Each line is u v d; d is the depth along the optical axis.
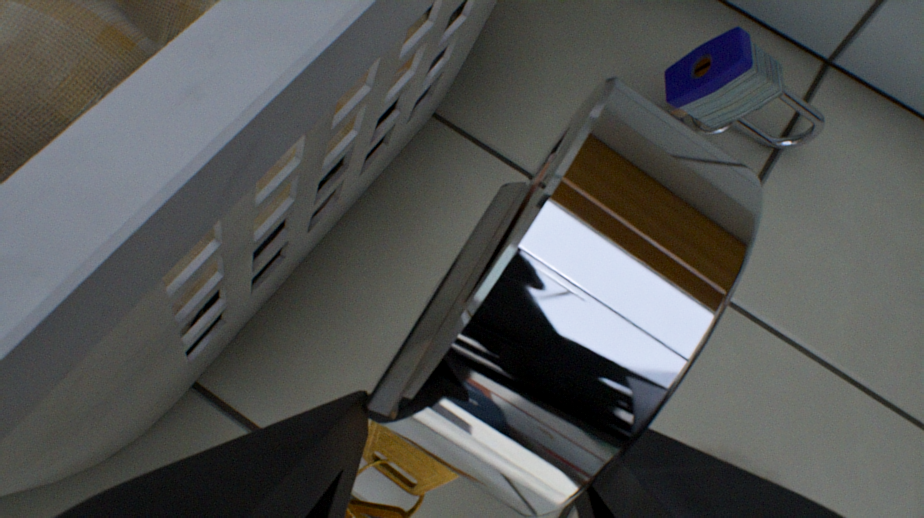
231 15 0.119
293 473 0.100
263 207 0.219
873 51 0.414
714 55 0.345
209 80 0.113
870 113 0.426
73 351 0.107
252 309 0.312
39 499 0.287
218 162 0.112
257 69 0.115
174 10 0.314
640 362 0.101
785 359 0.355
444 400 0.108
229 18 0.119
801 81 0.428
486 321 0.101
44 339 0.100
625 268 0.101
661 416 0.335
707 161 0.114
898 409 0.354
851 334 0.365
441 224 0.359
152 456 0.299
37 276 0.098
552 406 0.104
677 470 0.100
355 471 0.137
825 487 0.332
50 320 0.098
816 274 0.376
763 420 0.341
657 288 0.101
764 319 0.363
